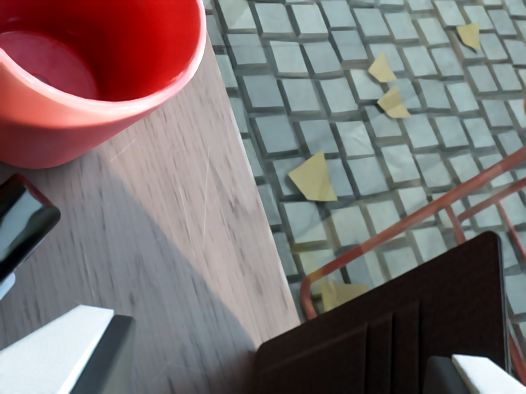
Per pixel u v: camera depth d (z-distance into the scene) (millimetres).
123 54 395
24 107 309
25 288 347
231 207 415
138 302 365
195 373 357
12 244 271
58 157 358
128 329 62
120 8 390
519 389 55
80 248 368
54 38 416
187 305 374
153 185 403
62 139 330
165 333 362
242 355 372
